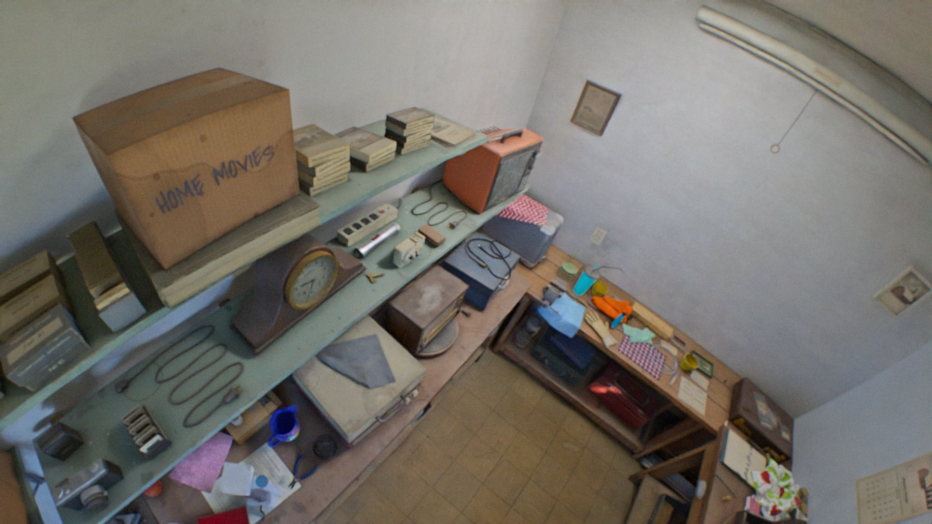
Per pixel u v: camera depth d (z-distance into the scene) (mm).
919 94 528
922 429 691
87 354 401
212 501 1022
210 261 474
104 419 668
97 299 399
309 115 794
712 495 1151
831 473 1064
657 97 1337
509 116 1658
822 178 977
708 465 1322
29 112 356
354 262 1002
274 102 442
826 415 1287
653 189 1601
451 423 2179
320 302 930
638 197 1685
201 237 476
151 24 419
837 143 868
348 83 816
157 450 636
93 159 407
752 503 1095
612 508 1876
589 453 2109
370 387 1152
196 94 424
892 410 882
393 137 800
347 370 1170
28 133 371
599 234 1972
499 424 2201
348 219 1189
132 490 588
